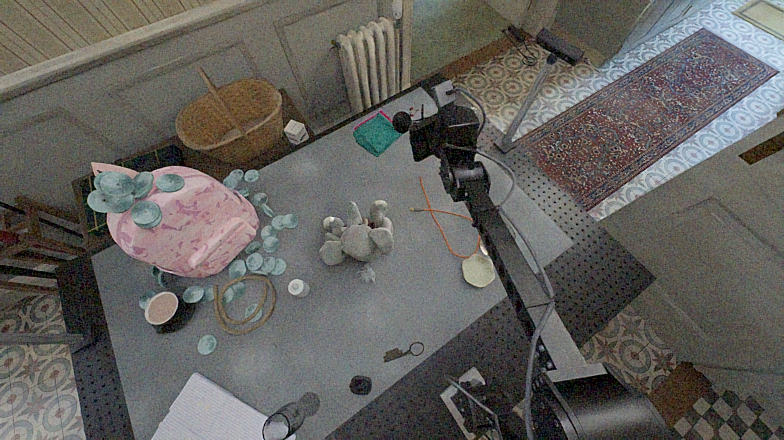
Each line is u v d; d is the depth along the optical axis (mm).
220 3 1064
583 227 918
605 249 888
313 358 773
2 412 1371
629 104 2104
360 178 1002
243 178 1007
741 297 1049
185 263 747
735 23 2474
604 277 853
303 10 1249
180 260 727
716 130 2008
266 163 1032
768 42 2371
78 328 811
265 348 784
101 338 800
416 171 1011
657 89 2161
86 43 957
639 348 1453
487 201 455
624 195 1808
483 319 809
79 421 1353
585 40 2261
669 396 1367
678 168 1884
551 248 890
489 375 752
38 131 1068
